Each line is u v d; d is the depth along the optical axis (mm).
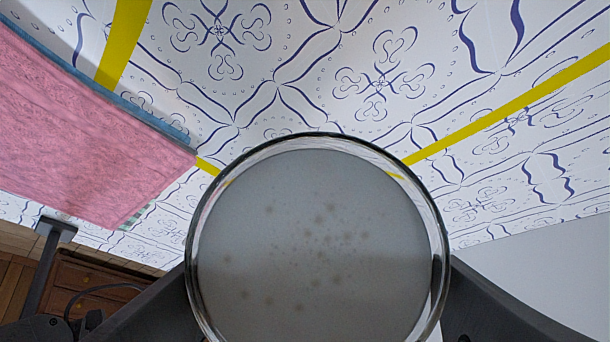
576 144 365
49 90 305
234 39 266
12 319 2767
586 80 308
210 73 294
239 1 243
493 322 67
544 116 331
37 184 438
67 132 348
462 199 447
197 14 252
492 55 277
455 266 86
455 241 556
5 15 279
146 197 455
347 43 264
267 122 343
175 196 476
